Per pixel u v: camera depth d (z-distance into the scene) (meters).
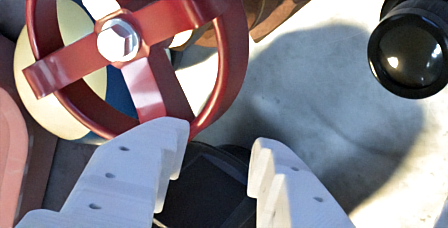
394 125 0.297
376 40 0.254
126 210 0.129
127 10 0.207
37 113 0.291
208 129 0.335
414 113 0.292
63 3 0.287
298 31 0.300
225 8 0.195
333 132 0.310
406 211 0.308
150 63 0.210
